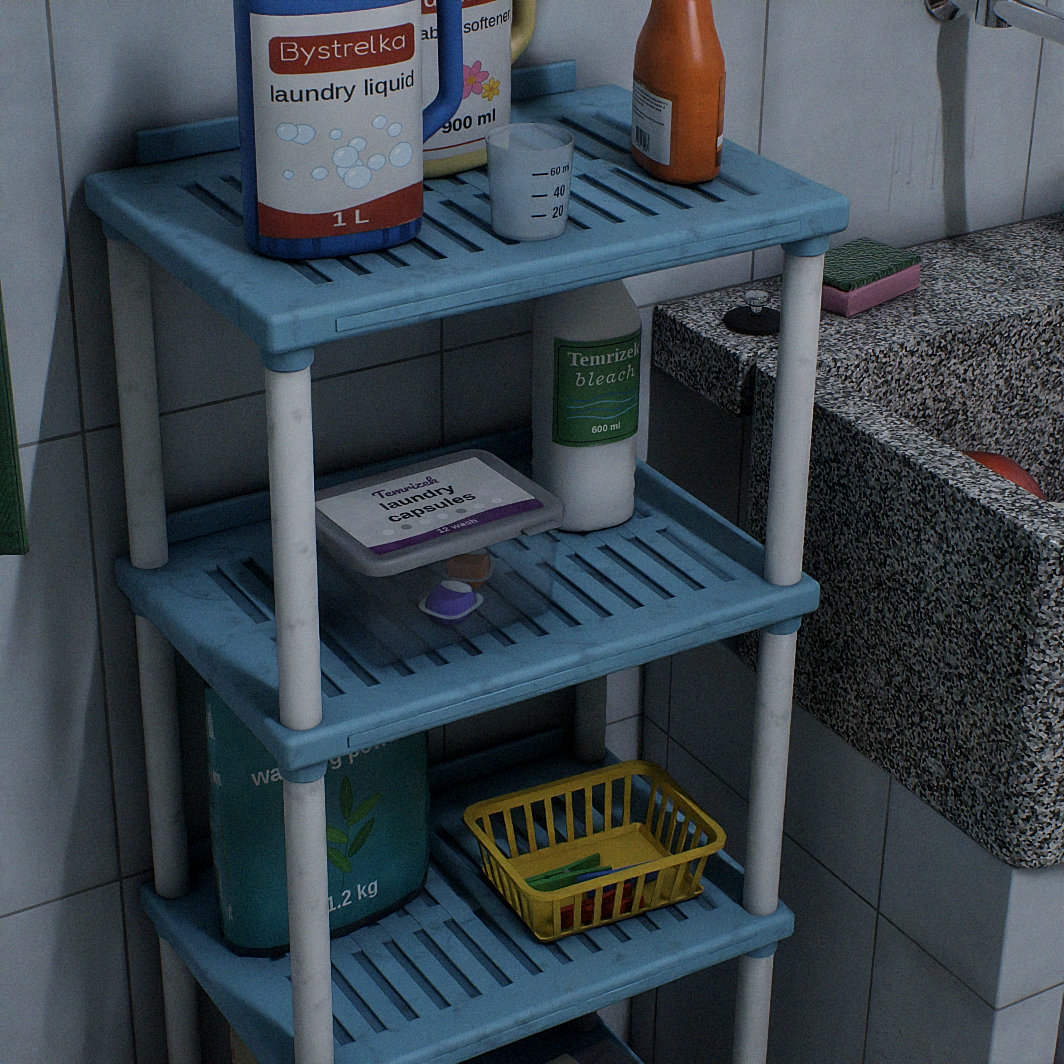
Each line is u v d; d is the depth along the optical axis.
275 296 1.462
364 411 1.876
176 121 1.690
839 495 1.816
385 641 1.688
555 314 1.764
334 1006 1.800
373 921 1.890
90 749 1.871
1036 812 1.715
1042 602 1.642
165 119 1.685
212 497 1.835
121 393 1.716
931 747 1.788
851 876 1.933
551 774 2.081
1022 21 1.927
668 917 1.902
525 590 1.763
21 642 1.799
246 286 1.476
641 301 1.975
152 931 1.978
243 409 1.817
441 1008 1.805
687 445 2.066
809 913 2.002
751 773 1.856
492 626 1.715
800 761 1.959
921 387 1.949
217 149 1.696
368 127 1.485
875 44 1.993
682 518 1.860
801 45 1.953
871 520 1.787
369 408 1.877
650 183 1.652
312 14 1.440
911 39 2.011
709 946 1.873
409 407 1.896
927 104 2.050
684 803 1.942
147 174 1.656
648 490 1.902
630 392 1.794
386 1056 1.750
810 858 1.981
